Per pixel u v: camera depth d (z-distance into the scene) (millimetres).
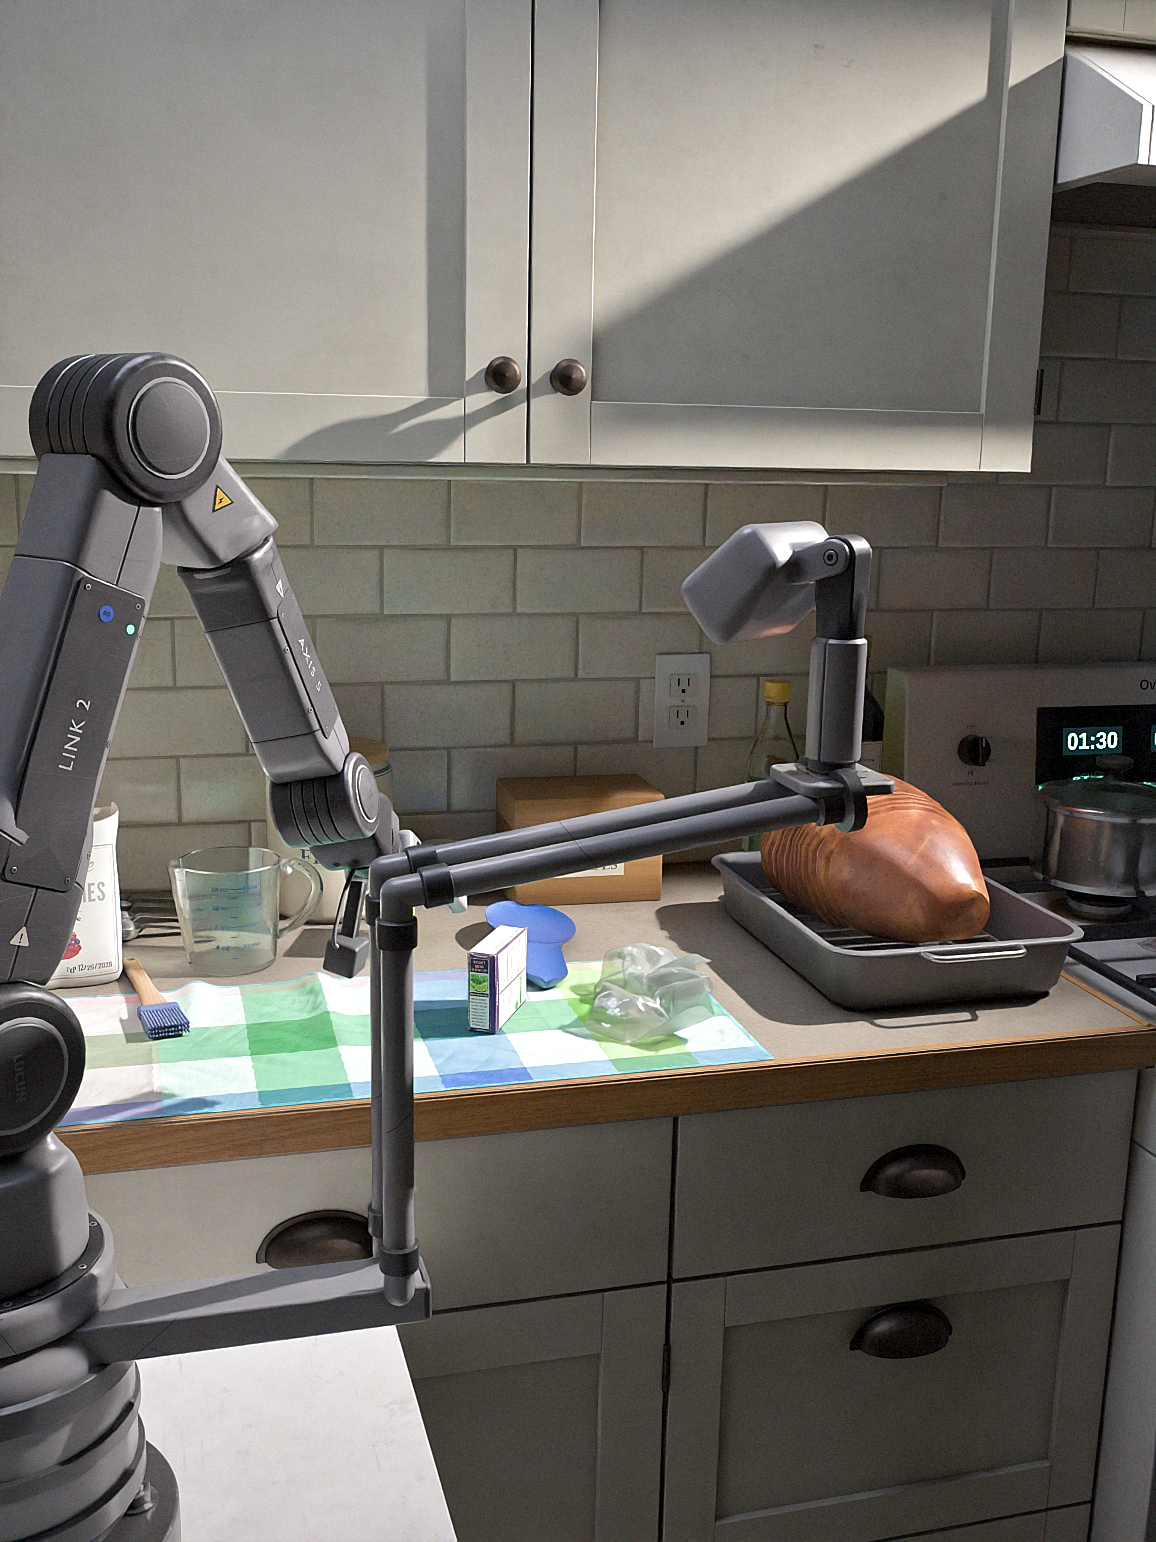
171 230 1293
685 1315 1335
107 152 1267
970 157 1466
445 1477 1316
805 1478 1419
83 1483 843
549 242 1370
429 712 1768
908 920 1459
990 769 1878
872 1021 1385
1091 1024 1388
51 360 1290
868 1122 1342
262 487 1665
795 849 1549
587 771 1835
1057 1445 1481
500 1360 1296
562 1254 1290
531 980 1443
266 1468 1020
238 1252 1211
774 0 1385
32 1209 816
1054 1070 1360
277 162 1303
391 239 1342
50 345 1287
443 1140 1238
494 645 1771
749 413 1455
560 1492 1350
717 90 1389
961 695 1857
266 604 920
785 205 1428
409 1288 874
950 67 1442
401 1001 834
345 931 1067
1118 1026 1384
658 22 1362
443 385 1381
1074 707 1899
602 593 1792
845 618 886
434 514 1721
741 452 1461
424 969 1496
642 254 1403
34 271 1272
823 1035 1349
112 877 1420
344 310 1344
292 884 1620
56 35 1238
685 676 1834
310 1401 1092
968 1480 1461
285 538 1683
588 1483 1356
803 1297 1365
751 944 1592
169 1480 938
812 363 1469
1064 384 1892
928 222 1469
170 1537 895
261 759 982
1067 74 1466
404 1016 836
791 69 1402
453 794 1797
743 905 1611
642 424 1429
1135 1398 1442
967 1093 1364
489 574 1752
